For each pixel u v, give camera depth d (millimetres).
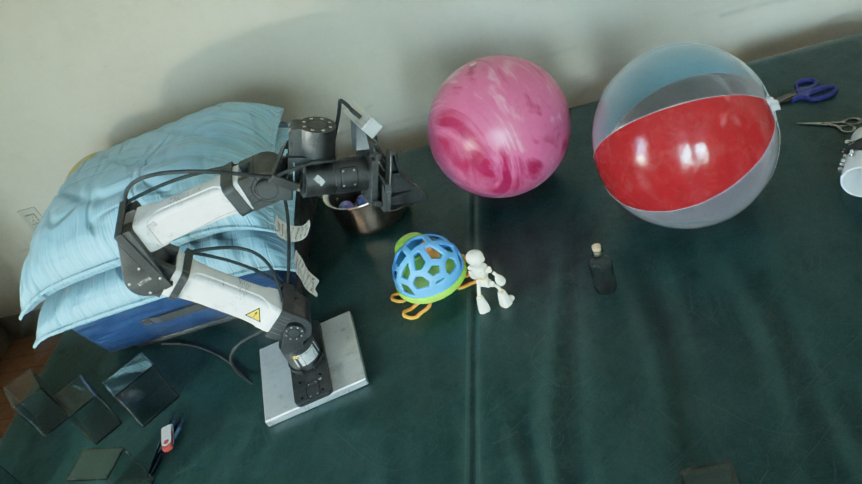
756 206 1328
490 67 1437
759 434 1000
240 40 1991
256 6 1927
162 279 1158
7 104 2158
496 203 1592
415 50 1983
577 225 1454
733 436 1010
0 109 2170
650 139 1179
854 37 1626
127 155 1533
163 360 1557
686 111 1155
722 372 1092
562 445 1091
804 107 1500
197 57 2030
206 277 1210
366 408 1268
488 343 1289
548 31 1929
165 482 1290
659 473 1003
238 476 1248
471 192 1534
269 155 1140
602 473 1031
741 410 1036
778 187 1348
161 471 1313
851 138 1300
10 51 2047
